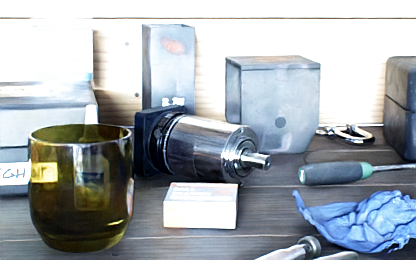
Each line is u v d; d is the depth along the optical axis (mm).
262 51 1081
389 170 839
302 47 1083
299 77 931
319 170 807
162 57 964
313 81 936
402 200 671
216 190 720
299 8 1073
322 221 703
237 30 1073
